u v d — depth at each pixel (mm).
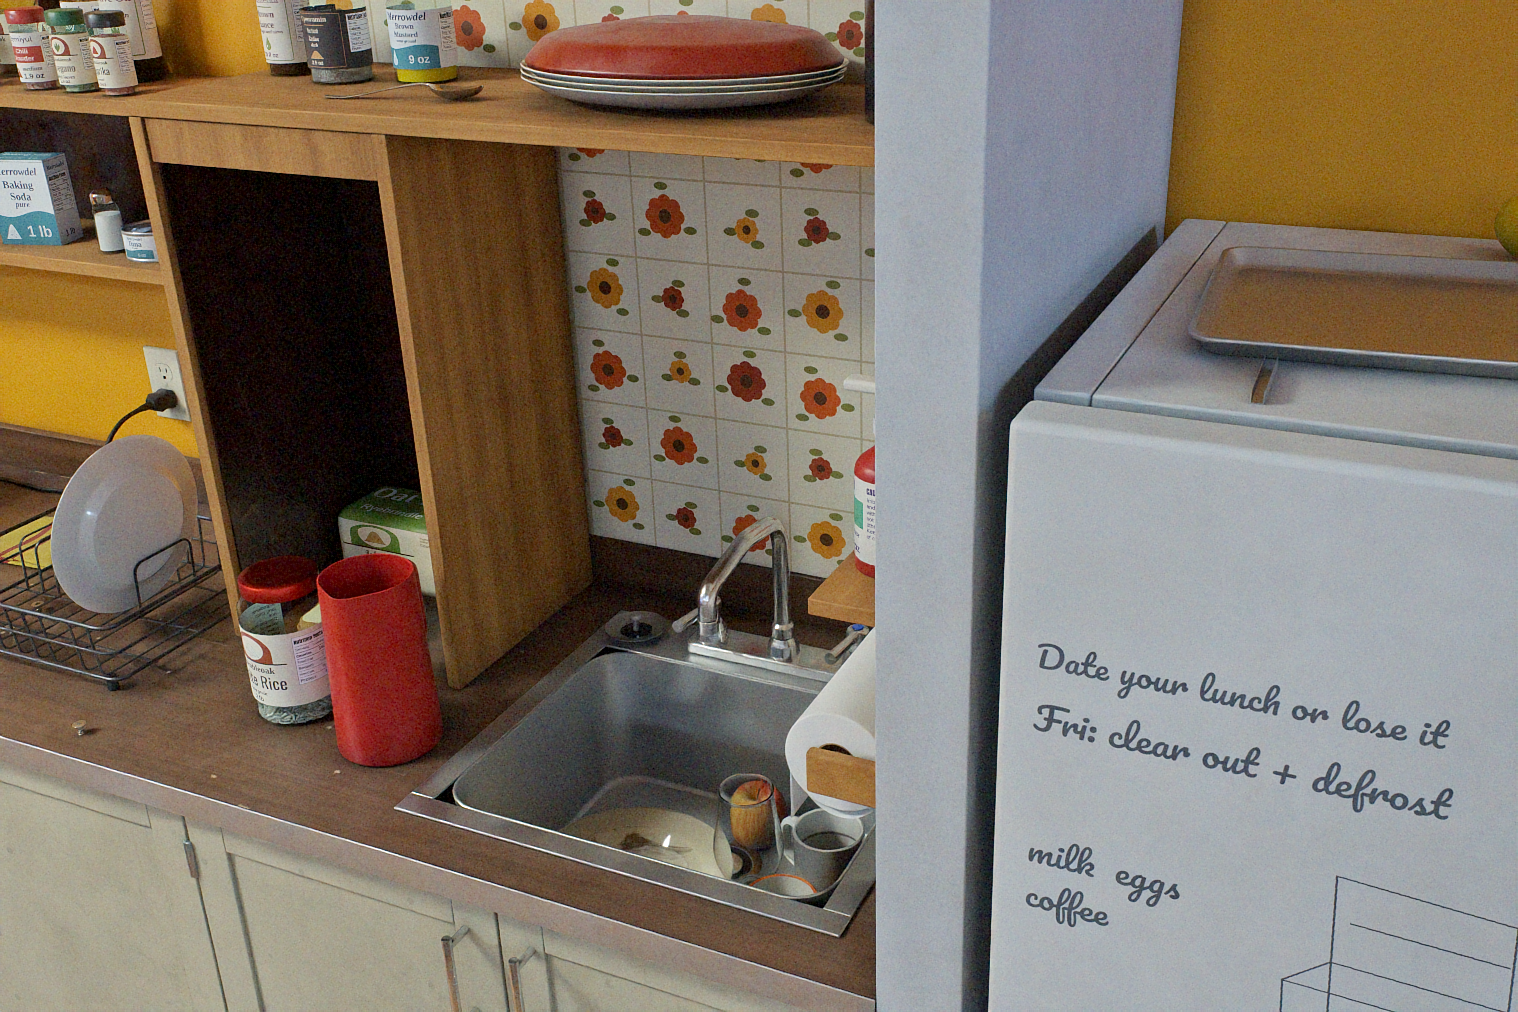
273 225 1909
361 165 1600
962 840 1231
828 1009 1371
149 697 1857
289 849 1671
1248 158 1523
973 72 981
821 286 1773
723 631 1895
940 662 1172
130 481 1936
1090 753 1110
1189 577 1021
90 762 1732
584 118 1512
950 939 1278
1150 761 1091
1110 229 1360
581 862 1530
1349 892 1062
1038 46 1068
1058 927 1185
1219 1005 1148
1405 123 1450
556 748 1842
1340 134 1478
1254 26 1474
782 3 1658
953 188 1017
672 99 1465
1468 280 1276
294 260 1952
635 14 1740
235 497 1922
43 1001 2048
